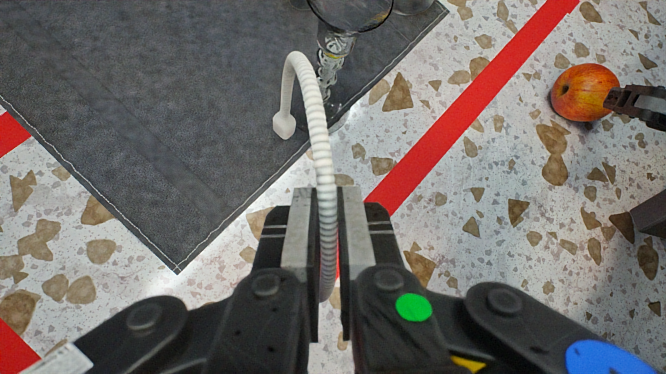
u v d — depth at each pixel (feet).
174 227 1.098
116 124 1.134
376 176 1.278
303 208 0.290
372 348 0.167
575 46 1.606
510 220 1.343
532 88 1.505
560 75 1.422
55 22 1.169
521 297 0.195
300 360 0.214
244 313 0.187
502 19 1.559
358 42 1.375
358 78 1.340
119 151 1.117
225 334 0.175
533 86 1.508
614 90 1.121
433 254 1.253
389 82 1.377
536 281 1.306
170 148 1.149
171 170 1.134
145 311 0.183
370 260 0.230
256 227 1.158
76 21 1.183
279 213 0.309
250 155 1.194
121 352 0.167
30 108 1.095
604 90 1.298
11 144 1.074
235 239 1.137
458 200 1.320
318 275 0.293
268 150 1.210
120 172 1.104
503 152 1.405
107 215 1.081
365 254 0.236
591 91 1.303
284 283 0.207
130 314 0.181
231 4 1.307
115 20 1.210
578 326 0.177
